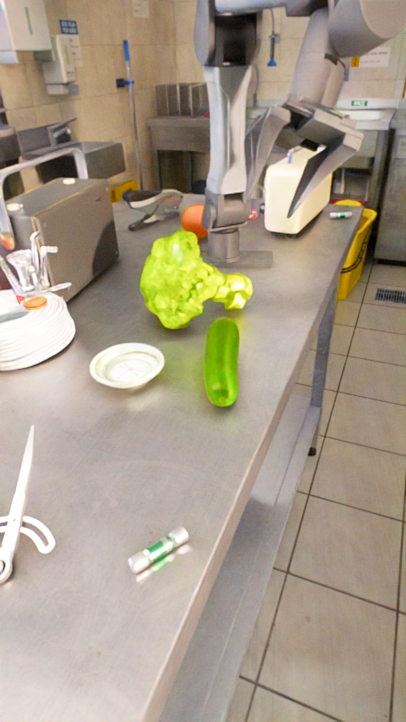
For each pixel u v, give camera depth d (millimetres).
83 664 328
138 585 375
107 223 905
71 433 530
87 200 824
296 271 890
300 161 1004
